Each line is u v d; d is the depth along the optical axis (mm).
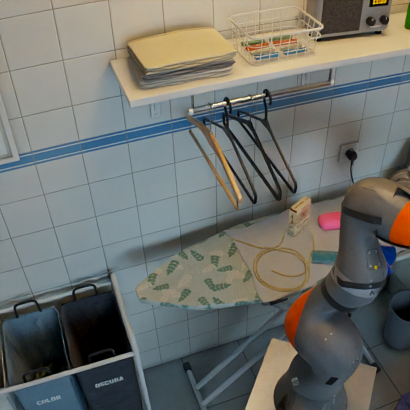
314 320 1390
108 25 1432
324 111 1907
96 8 1390
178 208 1958
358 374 1746
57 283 1983
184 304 1756
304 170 2063
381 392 2416
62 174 1687
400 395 2399
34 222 1767
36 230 1791
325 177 2132
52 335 2065
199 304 1753
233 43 1526
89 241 1907
